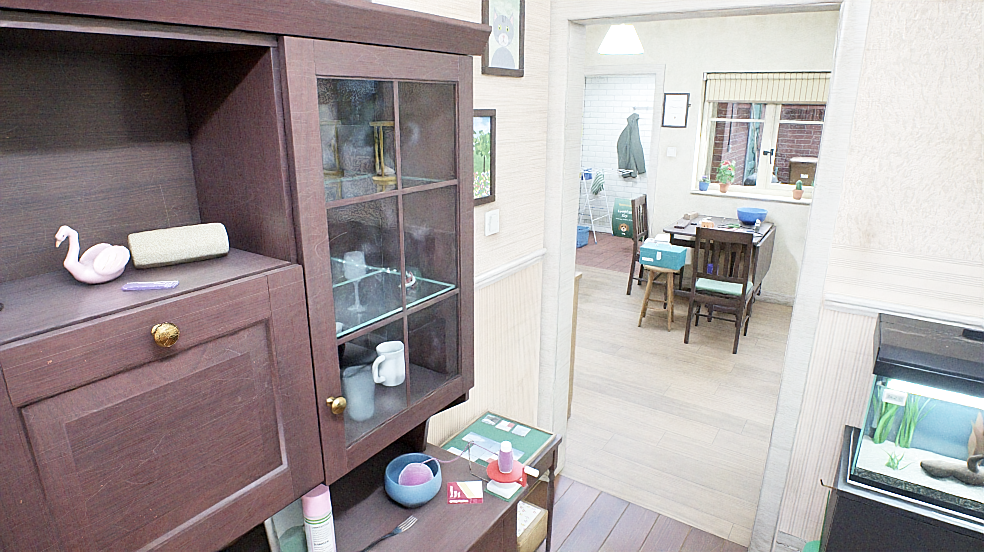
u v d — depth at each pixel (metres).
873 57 1.614
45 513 0.673
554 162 2.271
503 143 2.011
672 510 2.508
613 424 3.196
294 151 0.892
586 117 7.707
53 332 0.660
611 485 2.679
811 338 1.879
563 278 2.434
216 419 0.856
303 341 0.972
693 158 5.270
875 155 1.671
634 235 5.187
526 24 2.005
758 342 4.298
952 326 1.590
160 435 0.784
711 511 2.499
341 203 0.997
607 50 3.962
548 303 2.450
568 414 3.239
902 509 1.472
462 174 1.272
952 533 1.419
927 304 1.684
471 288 1.380
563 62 2.150
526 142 2.142
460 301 1.353
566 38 2.121
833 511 1.606
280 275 0.910
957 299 1.637
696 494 2.612
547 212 2.341
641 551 2.275
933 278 1.660
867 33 1.608
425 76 1.116
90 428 0.704
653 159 5.466
